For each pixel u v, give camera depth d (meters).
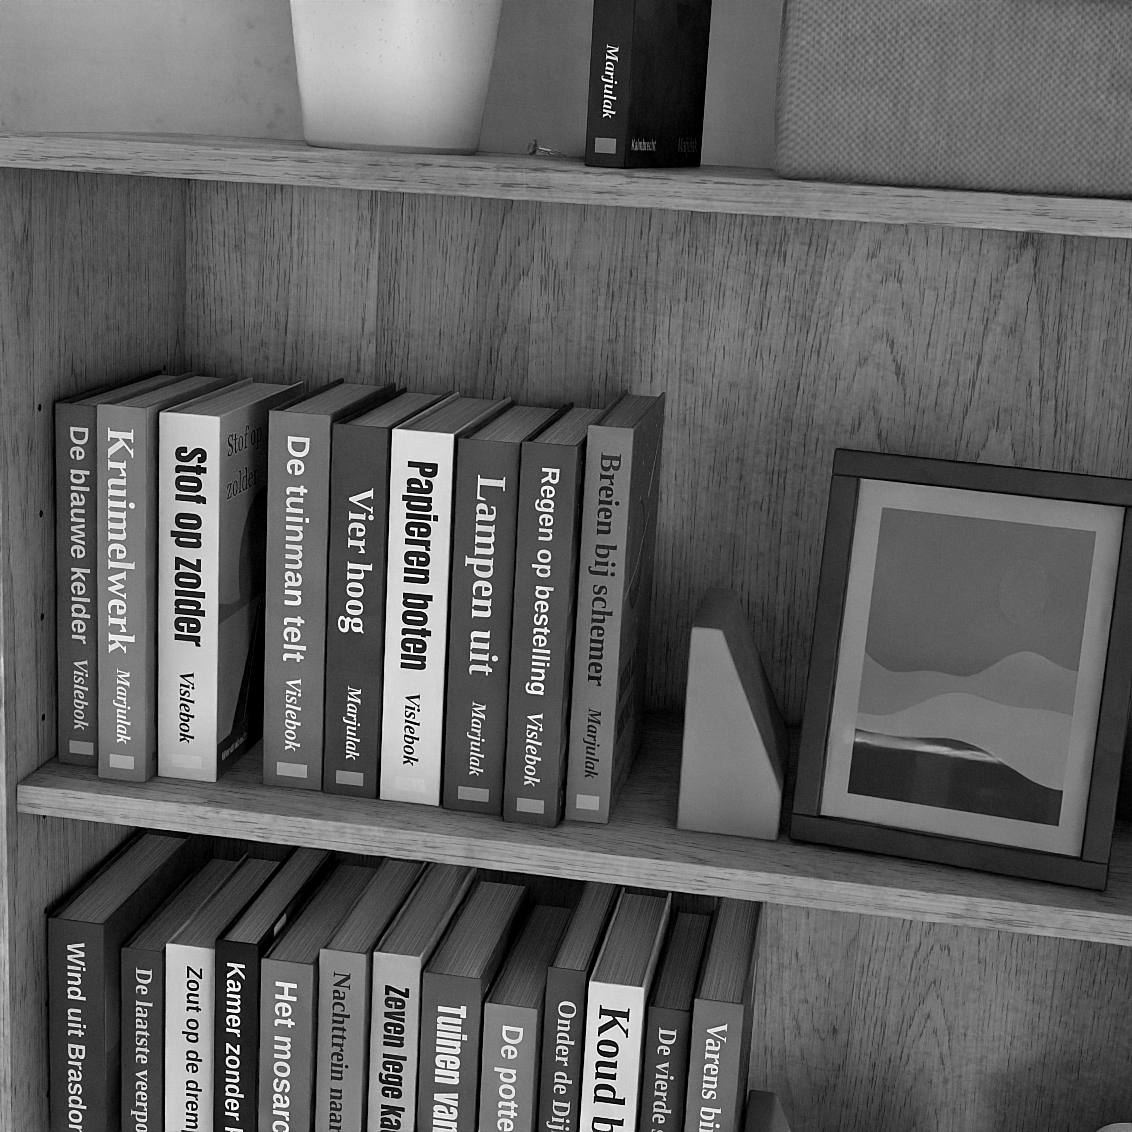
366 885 1.222
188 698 1.112
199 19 1.291
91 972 1.149
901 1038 1.333
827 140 0.960
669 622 1.293
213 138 1.173
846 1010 1.336
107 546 1.084
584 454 1.056
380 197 1.261
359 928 1.164
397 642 1.086
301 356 1.296
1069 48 0.930
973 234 1.200
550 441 1.056
